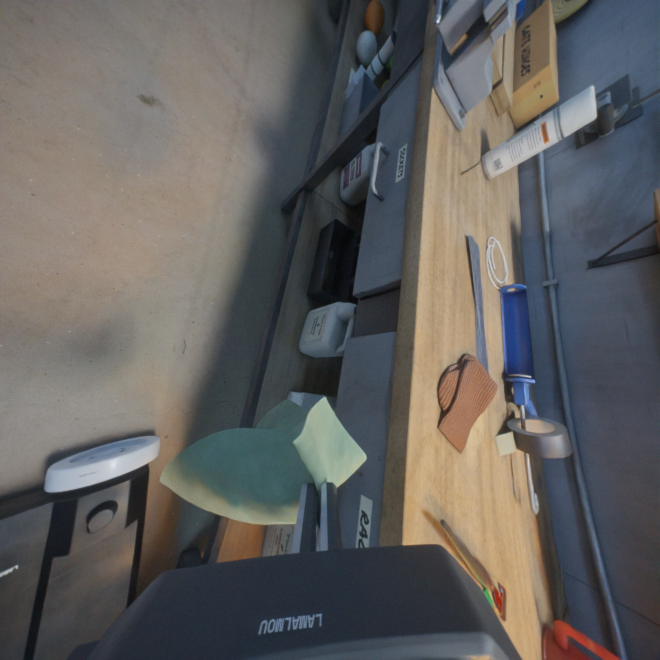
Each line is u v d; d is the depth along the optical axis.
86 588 0.619
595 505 0.595
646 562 0.539
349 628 0.066
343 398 0.462
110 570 0.642
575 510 0.613
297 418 0.265
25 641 0.584
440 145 0.523
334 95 1.382
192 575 0.078
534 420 0.545
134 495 0.667
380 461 0.361
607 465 0.597
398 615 0.068
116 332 0.830
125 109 0.945
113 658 0.063
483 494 0.434
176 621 0.068
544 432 0.535
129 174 0.917
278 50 1.451
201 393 0.959
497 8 0.443
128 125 0.941
